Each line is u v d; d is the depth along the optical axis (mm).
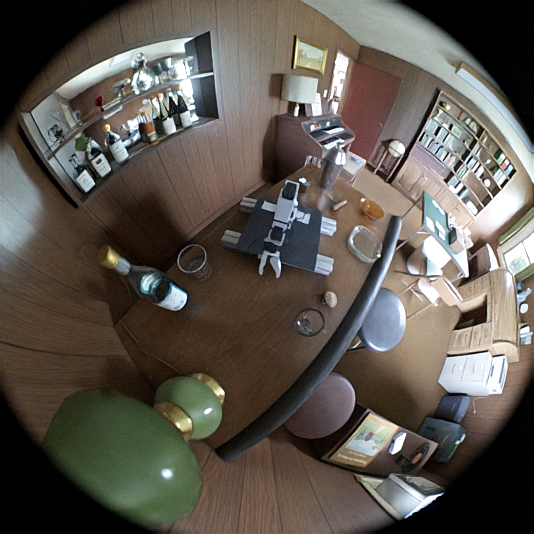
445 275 1541
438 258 1139
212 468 160
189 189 1269
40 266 158
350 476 234
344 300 438
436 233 969
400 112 1362
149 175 885
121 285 631
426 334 1204
